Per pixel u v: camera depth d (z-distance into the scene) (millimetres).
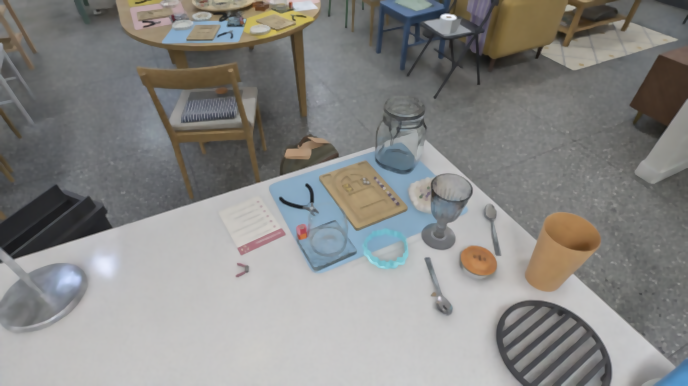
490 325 690
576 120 2795
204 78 1689
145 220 875
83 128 2737
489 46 3208
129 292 741
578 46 3709
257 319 700
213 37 2002
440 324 692
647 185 2291
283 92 3097
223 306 719
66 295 722
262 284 753
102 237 840
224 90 2152
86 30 4045
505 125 2750
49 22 4212
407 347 661
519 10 2974
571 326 688
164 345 665
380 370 634
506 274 768
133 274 770
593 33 3938
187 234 845
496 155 2502
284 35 2088
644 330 1636
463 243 825
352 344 665
